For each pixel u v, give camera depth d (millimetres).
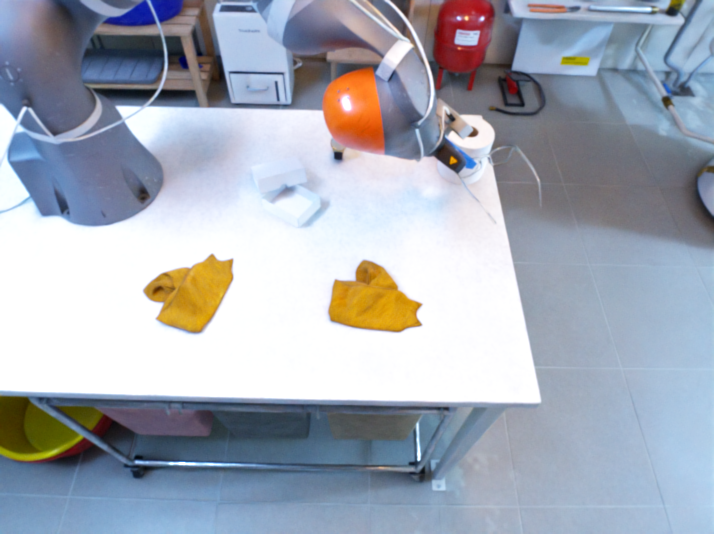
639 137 2455
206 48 2483
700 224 2129
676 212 2166
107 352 859
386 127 725
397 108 711
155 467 1496
